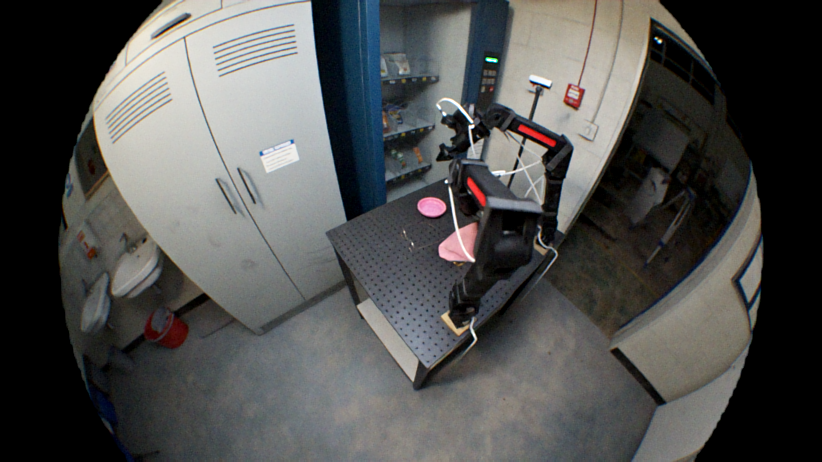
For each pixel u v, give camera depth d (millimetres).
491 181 401
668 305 868
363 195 1340
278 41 509
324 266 1406
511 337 1468
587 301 1636
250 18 387
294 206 1008
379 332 1263
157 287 946
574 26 630
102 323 545
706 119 2077
